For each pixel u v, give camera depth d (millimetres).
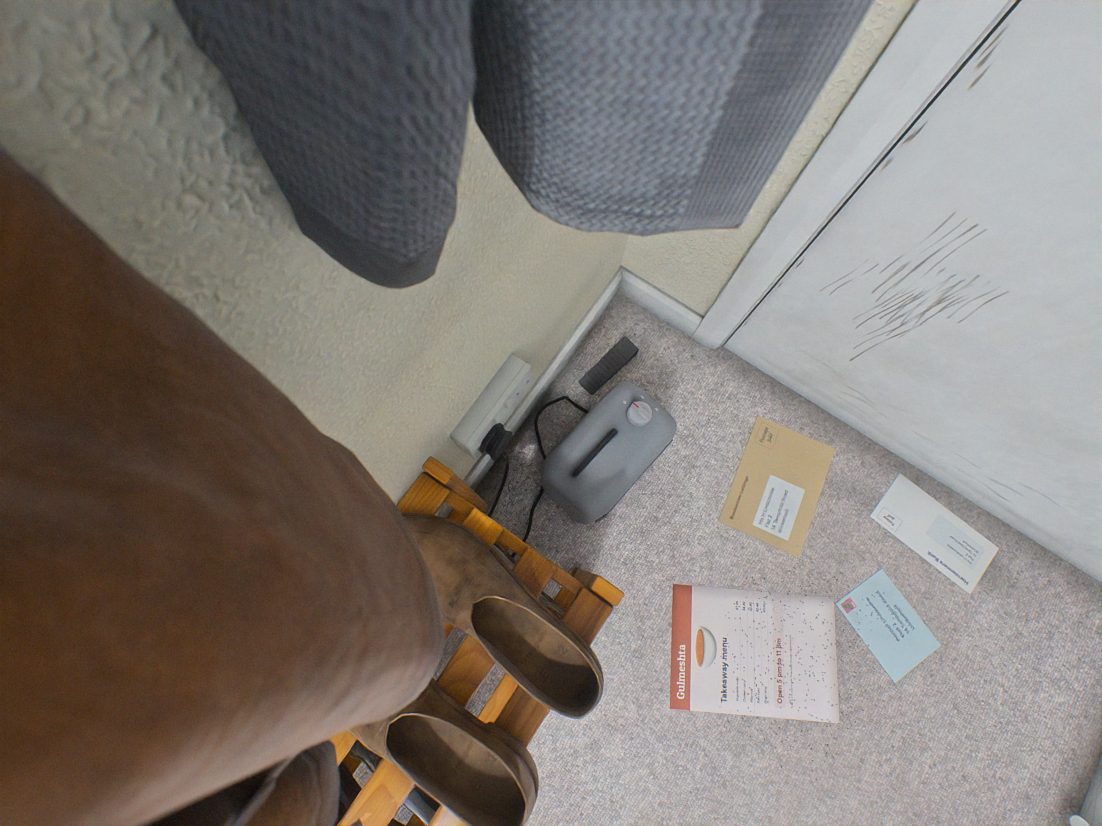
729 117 193
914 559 1047
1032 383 737
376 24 122
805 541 1052
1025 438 832
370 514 222
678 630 1008
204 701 99
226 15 142
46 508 92
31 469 100
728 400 1119
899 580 1037
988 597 1032
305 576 142
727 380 1130
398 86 135
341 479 213
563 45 162
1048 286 610
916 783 953
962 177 567
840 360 943
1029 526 1020
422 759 558
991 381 777
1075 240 553
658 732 967
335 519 181
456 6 122
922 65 490
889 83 518
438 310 483
